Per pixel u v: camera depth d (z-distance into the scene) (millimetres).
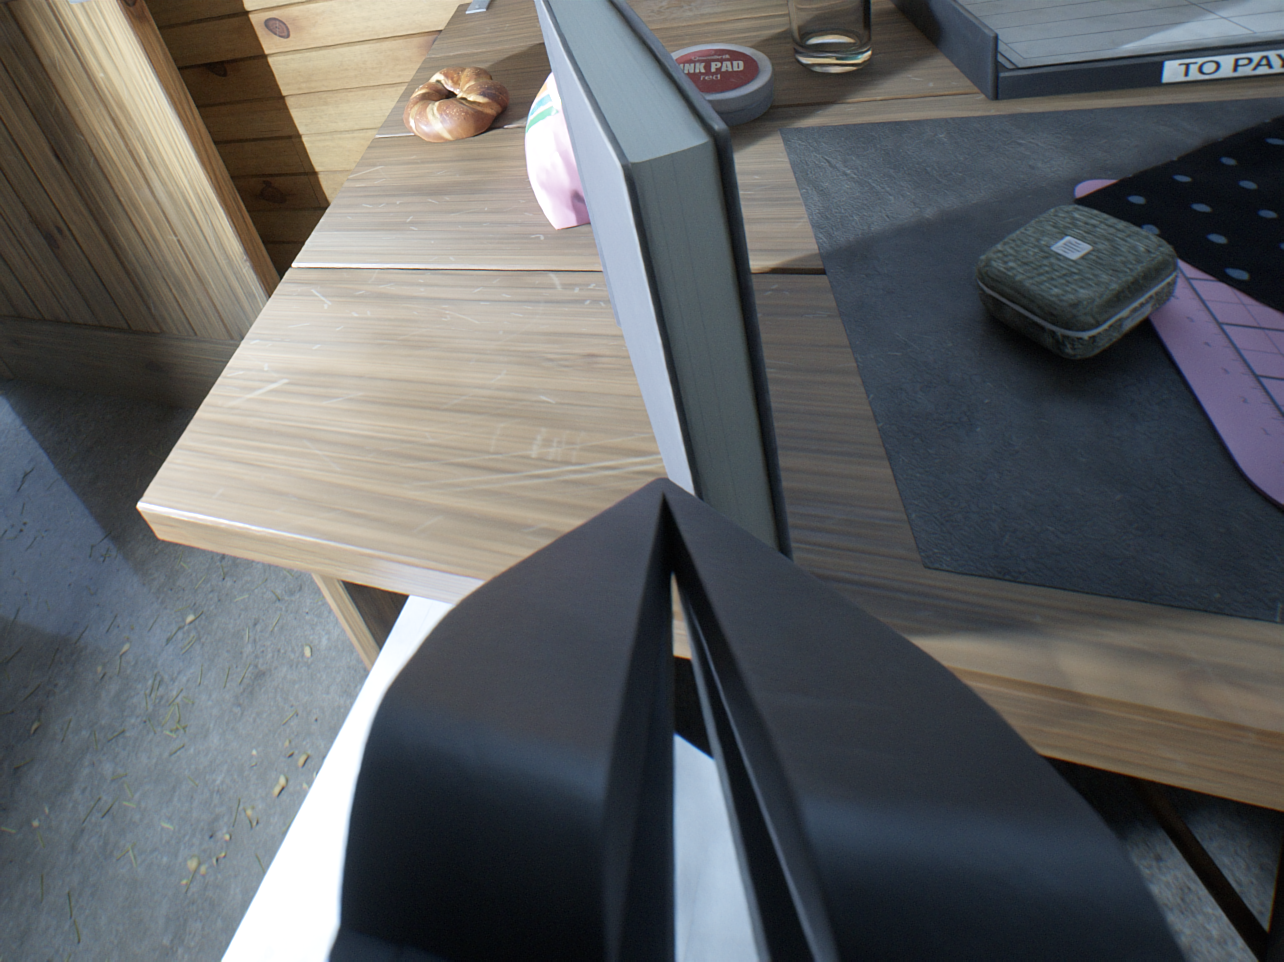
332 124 1105
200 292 1095
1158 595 205
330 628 878
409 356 374
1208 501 222
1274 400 241
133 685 881
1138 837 565
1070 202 346
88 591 1015
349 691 810
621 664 58
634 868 65
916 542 234
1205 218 313
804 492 258
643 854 66
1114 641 199
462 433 321
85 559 1065
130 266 1133
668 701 80
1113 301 263
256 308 1046
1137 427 247
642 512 93
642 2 750
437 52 782
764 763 51
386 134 628
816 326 322
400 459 318
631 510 94
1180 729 183
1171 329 273
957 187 377
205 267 1042
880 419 274
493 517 282
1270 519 214
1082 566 216
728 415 189
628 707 55
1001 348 287
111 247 1127
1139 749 192
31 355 1415
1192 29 436
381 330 398
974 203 363
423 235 471
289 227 1254
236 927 659
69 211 1119
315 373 382
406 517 292
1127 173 353
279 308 442
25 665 942
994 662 202
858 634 61
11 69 995
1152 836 564
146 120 928
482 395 338
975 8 533
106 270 1166
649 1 747
